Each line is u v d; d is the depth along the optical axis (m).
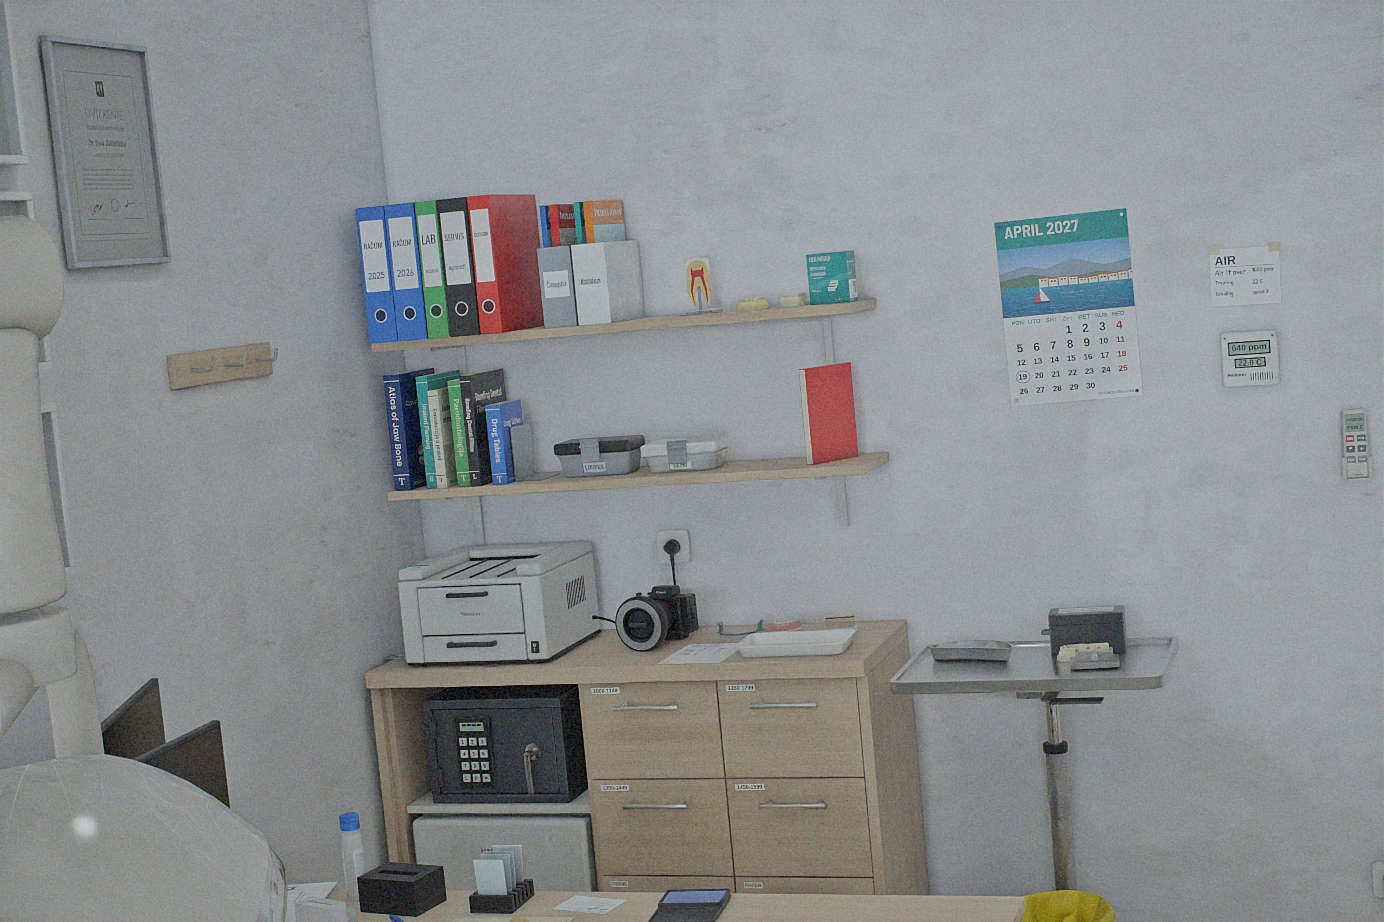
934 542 4.781
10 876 0.622
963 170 4.655
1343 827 4.572
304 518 4.616
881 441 4.791
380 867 3.592
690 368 4.914
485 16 4.965
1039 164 4.601
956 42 4.624
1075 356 4.626
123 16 4.047
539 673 4.642
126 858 0.640
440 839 4.810
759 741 4.520
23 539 0.671
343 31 4.930
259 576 4.417
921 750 4.852
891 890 4.522
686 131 4.845
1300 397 4.488
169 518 4.100
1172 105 4.496
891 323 4.749
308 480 4.643
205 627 4.203
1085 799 4.745
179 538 4.130
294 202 4.655
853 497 4.828
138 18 4.097
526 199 4.922
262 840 0.746
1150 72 4.502
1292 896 4.626
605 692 4.619
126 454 3.972
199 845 0.682
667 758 4.593
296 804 4.510
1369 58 4.360
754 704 4.473
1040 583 4.716
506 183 5.001
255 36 4.532
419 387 4.885
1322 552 4.514
